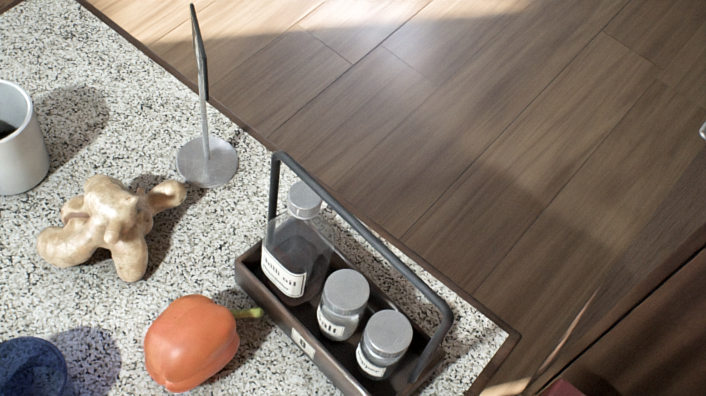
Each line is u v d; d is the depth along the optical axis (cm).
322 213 81.3
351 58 190.1
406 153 177.2
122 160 81.6
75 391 68.6
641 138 188.4
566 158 182.2
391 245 80.3
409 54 193.2
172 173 81.5
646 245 126.6
